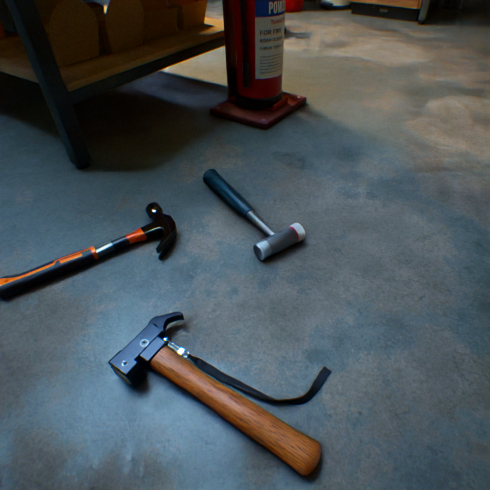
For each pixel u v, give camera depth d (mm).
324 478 401
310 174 863
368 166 888
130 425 447
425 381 483
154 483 400
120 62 880
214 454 422
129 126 1078
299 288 607
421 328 545
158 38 1050
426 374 490
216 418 453
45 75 726
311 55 1589
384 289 602
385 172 867
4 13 1144
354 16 2223
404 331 541
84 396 475
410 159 912
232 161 913
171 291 607
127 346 490
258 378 492
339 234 705
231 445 429
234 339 537
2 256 675
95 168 903
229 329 550
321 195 800
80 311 578
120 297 598
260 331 547
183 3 1125
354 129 1038
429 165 890
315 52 1624
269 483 398
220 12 2362
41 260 665
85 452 424
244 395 475
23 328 555
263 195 803
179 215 756
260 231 714
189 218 748
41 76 731
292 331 546
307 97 1221
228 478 403
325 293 598
